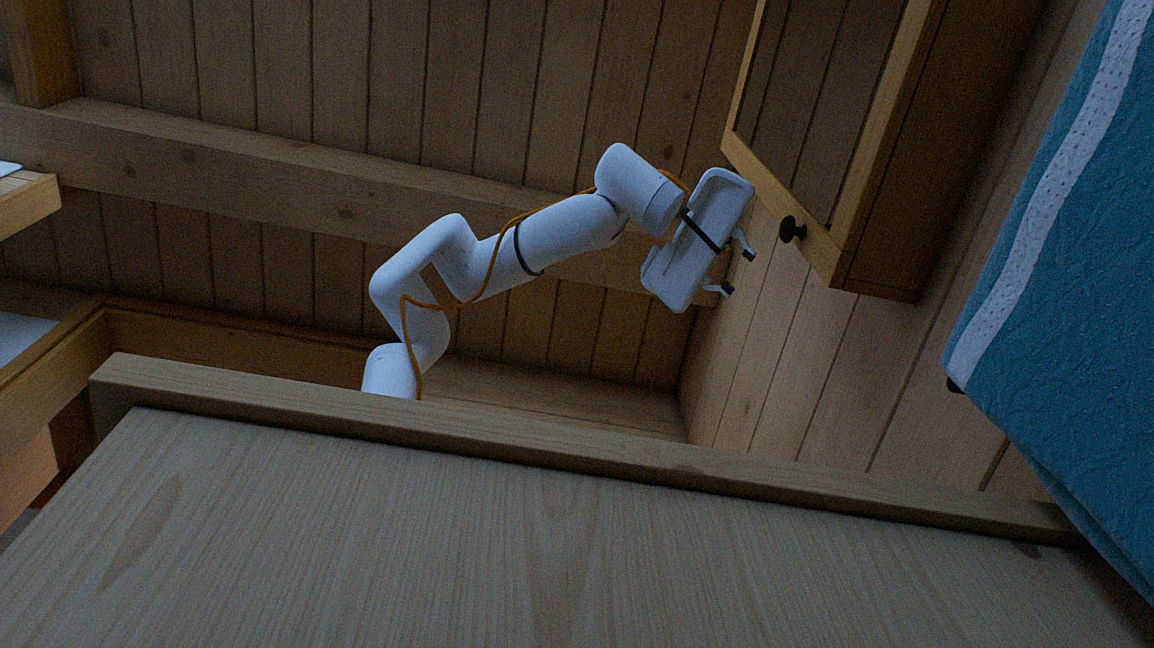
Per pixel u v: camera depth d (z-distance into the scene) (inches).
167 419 16.31
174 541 13.52
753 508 18.15
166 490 14.53
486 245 41.75
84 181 54.40
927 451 29.56
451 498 16.11
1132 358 16.94
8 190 50.37
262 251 63.65
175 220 61.79
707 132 59.78
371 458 16.67
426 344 41.86
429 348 42.03
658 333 68.61
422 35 55.52
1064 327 19.14
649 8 55.17
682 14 55.44
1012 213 21.86
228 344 64.25
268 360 65.16
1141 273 16.98
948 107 27.64
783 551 16.99
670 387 71.55
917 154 28.46
